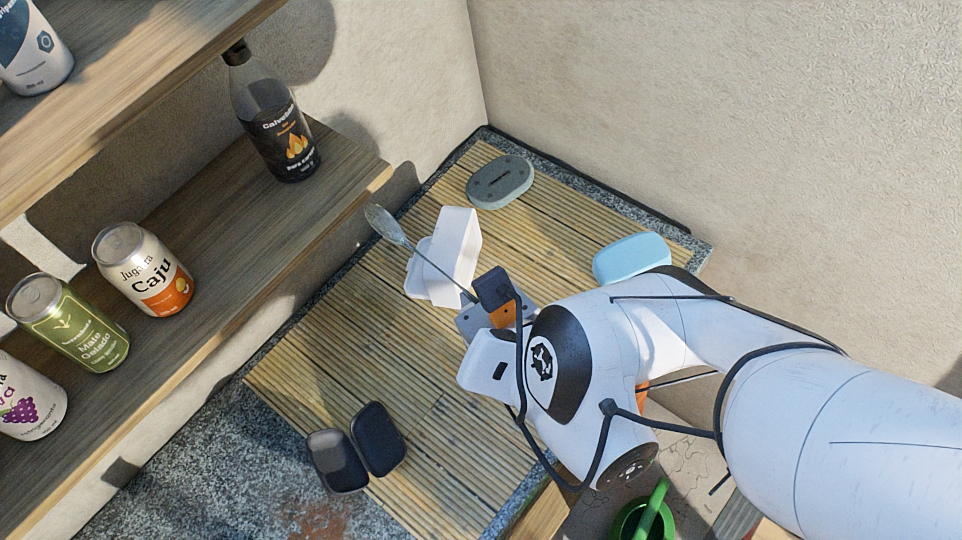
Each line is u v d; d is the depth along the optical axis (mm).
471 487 1019
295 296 1208
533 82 1216
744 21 840
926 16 692
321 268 1227
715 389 1621
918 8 691
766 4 803
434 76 1208
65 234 808
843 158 890
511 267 1212
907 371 1113
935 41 704
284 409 1127
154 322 793
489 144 1371
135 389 750
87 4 643
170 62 579
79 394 756
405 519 1007
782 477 387
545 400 618
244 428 1121
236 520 1042
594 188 1280
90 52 602
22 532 692
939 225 866
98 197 819
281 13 894
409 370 1134
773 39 831
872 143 845
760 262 1162
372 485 1041
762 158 986
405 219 1301
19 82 565
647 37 963
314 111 1026
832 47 787
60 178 543
